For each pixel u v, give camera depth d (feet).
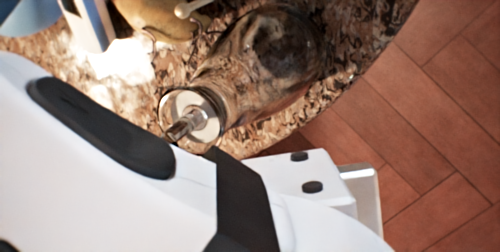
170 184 0.360
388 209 5.555
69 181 0.342
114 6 2.175
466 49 4.678
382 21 1.790
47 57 2.415
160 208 0.335
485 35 4.577
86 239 0.341
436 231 5.440
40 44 2.402
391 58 4.958
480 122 4.866
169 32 1.900
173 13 1.878
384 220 5.622
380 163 5.396
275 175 0.624
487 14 4.510
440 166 5.167
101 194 0.339
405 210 5.485
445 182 5.208
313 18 1.875
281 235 0.347
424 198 5.355
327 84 1.947
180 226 0.333
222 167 0.383
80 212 0.341
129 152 0.380
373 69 5.063
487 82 4.714
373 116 5.238
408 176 5.332
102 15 2.029
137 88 2.286
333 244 0.373
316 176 0.604
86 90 2.400
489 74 4.682
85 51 2.319
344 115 5.351
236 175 0.387
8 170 0.347
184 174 0.388
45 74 0.410
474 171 5.057
